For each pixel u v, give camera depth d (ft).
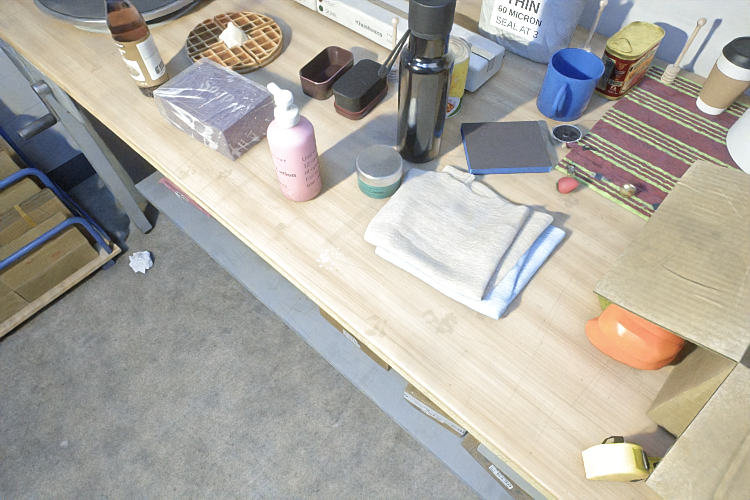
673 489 1.220
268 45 2.826
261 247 2.085
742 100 2.597
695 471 1.218
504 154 2.324
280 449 4.281
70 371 4.686
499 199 2.189
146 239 5.550
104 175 4.709
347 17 2.883
